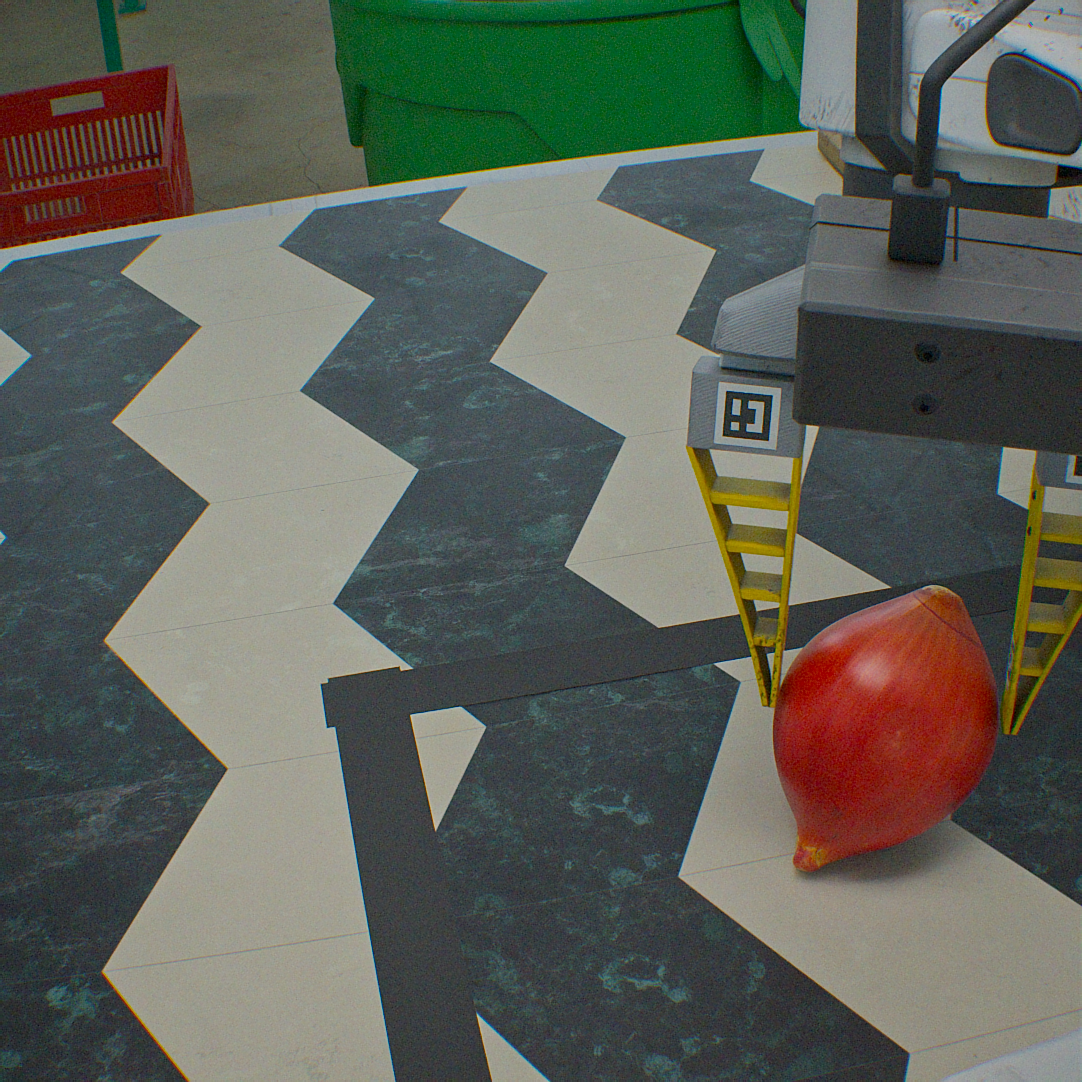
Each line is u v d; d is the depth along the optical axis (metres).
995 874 0.551
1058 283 0.366
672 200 1.026
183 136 3.404
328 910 0.561
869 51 0.457
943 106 0.449
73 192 2.840
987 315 0.358
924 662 0.531
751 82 1.878
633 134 1.859
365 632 0.688
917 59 0.451
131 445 0.827
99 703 0.660
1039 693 0.625
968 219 0.385
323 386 0.861
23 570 0.742
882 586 0.689
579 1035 0.509
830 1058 0.494
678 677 0.650
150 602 0.715
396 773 0.615
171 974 0.539
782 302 0.503
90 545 0.755
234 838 0.592
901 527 0.722
